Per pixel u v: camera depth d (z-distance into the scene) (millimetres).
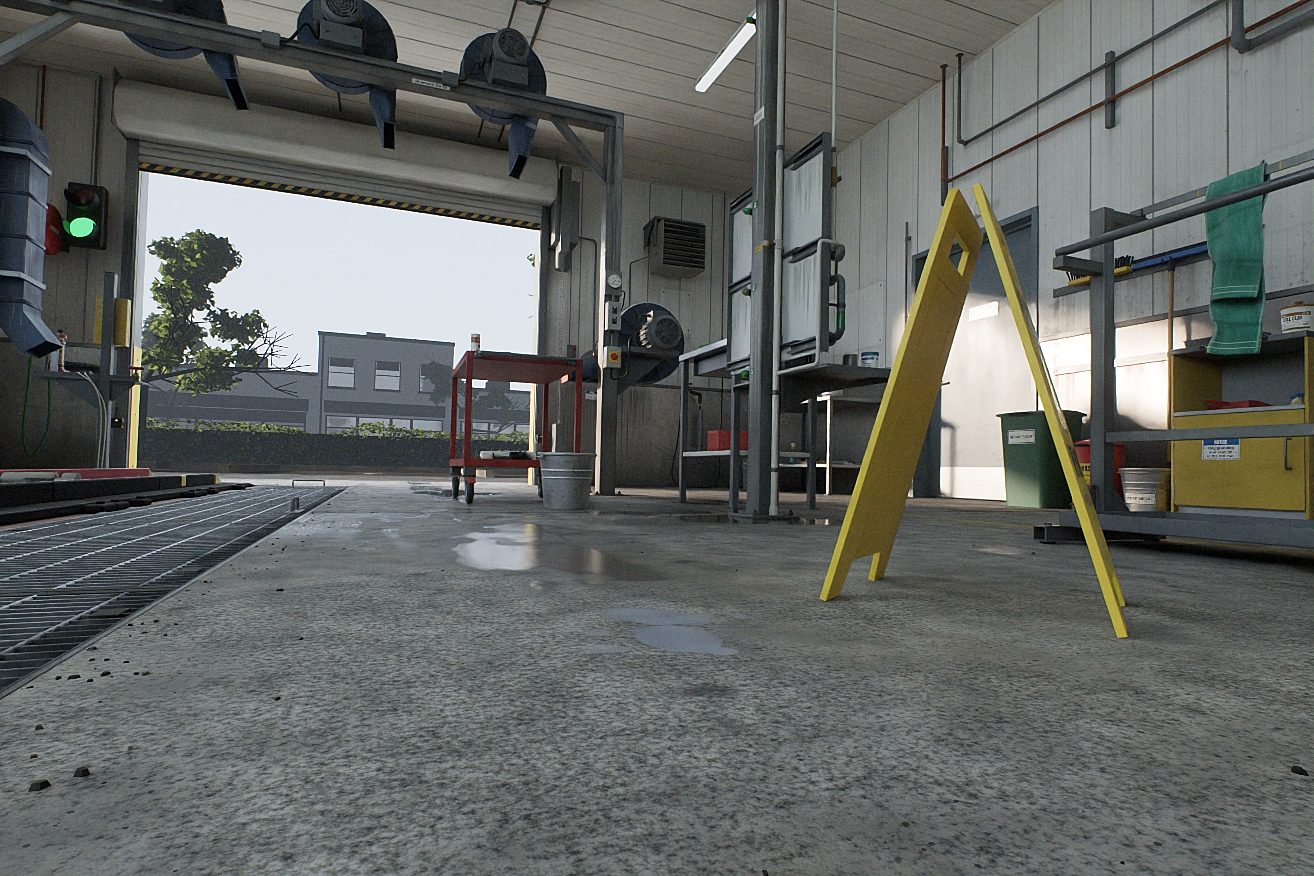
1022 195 5163
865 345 6820
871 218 6796
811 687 599
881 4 5029
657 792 397
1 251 3921
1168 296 4166
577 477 3156
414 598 962
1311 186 3531
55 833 340
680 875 316
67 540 1570
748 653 708
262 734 469
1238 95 3852
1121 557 1673
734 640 761
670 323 5007
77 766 414
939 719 527
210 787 391
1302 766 454
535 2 4924
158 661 634
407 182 7035
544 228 7581
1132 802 398
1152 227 1798
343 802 377
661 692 577
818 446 7511
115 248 6233
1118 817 380
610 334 5050
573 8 5147
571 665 650
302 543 1591
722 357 3764
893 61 5718
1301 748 485
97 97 6208
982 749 471
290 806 372
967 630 836
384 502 3409
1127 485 3903
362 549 1503
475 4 5126
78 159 6147
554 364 3612
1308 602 1089
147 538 1629
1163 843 353
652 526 2297
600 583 1123
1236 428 1745
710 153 7440
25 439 5968
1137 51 4390
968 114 5679
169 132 6105
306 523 2122
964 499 5866
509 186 7170
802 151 2789
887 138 6612
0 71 5958
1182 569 1468
